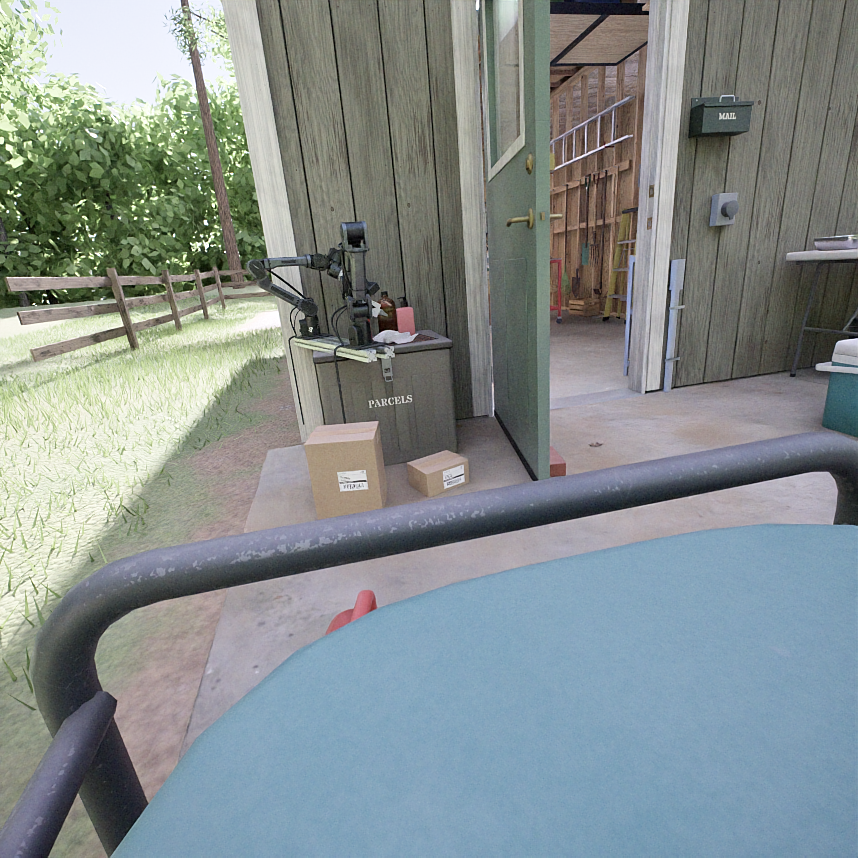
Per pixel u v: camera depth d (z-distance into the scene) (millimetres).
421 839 112
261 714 153
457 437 2419
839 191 2755
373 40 2041
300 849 114
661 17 2284
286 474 2147
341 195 2194
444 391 2093
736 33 2362
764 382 2886
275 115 2045
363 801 122
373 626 186
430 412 2112
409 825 115
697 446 2065
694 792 115
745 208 2657
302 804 124
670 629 169
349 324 2377
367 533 258
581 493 281
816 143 2633
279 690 161
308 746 139
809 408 2396
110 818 276
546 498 278
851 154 2700
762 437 2099
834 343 3082
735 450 308
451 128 2210
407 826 115
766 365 3016
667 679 148
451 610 191
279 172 2095
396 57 2078
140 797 291
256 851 115
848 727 128
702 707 138
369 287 1914
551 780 122
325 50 2014
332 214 2210
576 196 6864
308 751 138
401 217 2279
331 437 1664
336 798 124
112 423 3241
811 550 207
